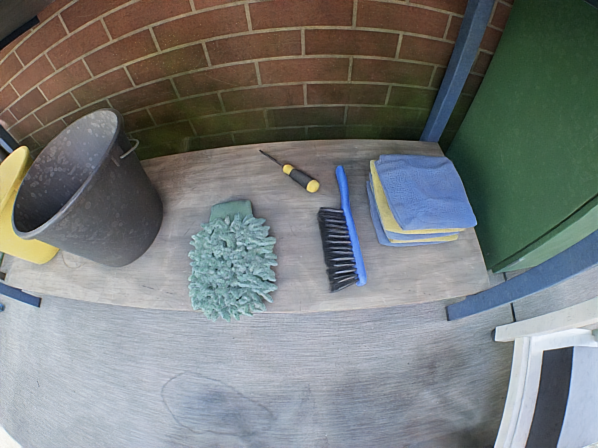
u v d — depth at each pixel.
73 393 0.472
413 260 0.475
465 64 0.397
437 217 0.404
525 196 0.407
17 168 0.439
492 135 0.492
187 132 0.673
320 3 0.364
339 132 0.706
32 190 0.346
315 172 0.589
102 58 0.395
